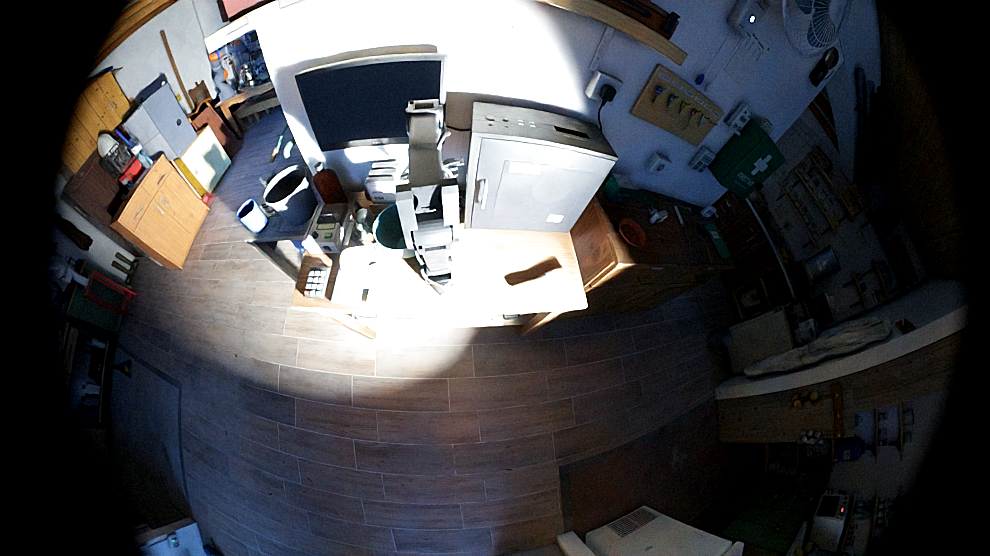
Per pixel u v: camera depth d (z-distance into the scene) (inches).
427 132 12.68
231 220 47.39
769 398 34.57
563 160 21.65
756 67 11.58
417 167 11.41
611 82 18.40
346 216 26.59
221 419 22.12
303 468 27.26
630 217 31.60
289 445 28.69
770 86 12.83
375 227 23.82
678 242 32.20
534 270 30.48
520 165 21.90
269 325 39.97
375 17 10.76
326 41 10.90
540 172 22.97
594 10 8.60
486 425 44.03
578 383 52.31
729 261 35.05
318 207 25.05
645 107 21.60
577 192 26.11
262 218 26.34
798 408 23.65
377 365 44.78
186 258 33.68
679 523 23.05
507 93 21.17
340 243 25.36
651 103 20.93
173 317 23.80
